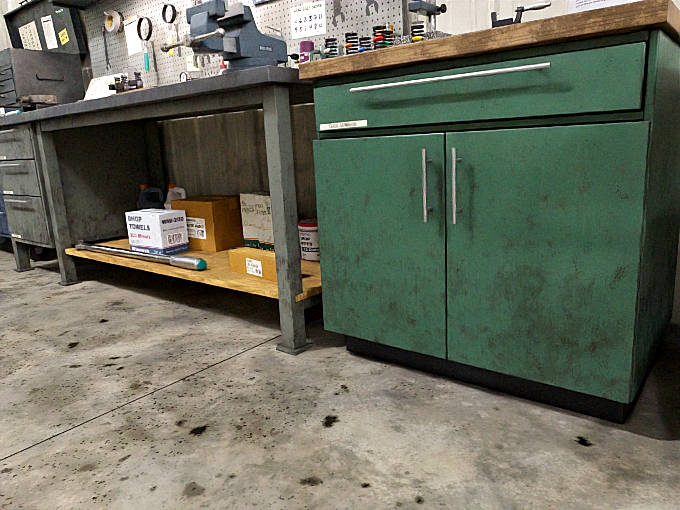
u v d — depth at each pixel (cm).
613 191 103.5
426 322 138.1
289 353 169.1
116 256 245.5
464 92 118.8
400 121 130.9
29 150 264.5
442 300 133.6
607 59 99.6
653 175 104.7
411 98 127.7
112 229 297.0
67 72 340.2
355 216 146.1
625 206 102.7
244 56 160.1
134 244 249.2
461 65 120.1
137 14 287.0
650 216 106.7
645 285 110.2
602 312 109.4
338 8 212.0
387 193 137.8
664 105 107.4
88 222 285.9
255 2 238.5
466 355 132.4
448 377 146.7
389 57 127.0
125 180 300.3
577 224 109.0
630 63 97.3
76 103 218.3
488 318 126.4
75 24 341.3
